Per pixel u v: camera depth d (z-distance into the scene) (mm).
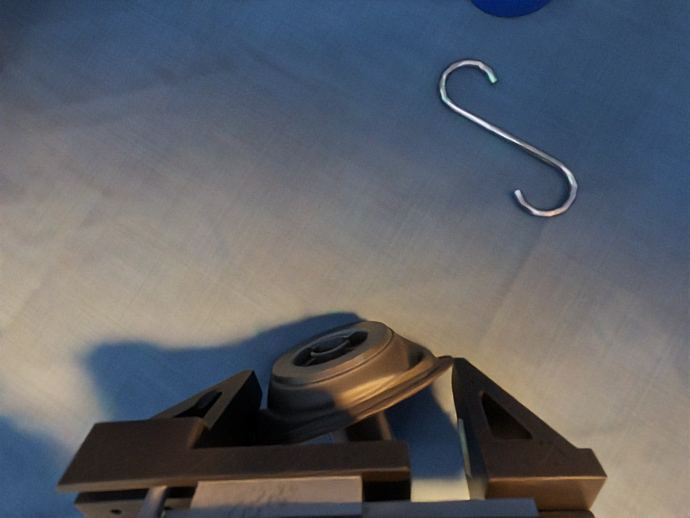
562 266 174
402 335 175
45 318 188
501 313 173
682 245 172
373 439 143
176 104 199
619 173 178
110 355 183
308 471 90
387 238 182
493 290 175
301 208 186
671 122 180
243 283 183
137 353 182
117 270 189
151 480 92
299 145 191
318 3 201
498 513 86
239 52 200
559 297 173
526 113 185
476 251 178
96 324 186
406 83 191
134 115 199
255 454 95
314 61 197
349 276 180
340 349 145
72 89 204
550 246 176
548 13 191
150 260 188
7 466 179
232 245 186
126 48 205
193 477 92
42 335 187
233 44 201
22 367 185
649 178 177
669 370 166
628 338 168
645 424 163
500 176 182
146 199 193
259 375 177
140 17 207
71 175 197
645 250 173
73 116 202
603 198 177
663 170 177
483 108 187
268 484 91
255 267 184
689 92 181
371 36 196
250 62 199
